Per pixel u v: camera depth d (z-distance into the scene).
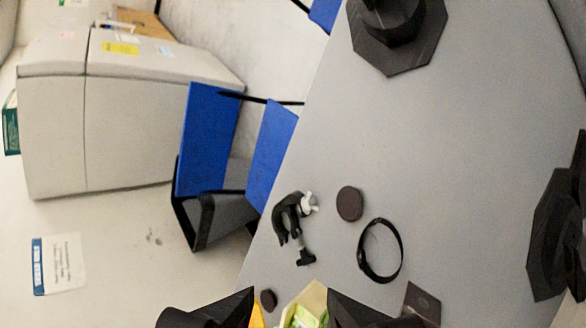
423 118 0.341
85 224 0.962
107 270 0.886
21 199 0.690
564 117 0.113
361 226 0.432
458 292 0.293
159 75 1.152
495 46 0.233
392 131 0.382
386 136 0.390
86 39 0.972
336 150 0.465
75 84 0.794
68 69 0.733
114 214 1.135
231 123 0.921
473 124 0.278
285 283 0.580
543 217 0.163
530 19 0.158
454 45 0.289
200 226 1.130
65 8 1.983
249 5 1.678
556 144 0.140
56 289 0.618
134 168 1.287
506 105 0.230
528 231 0.195
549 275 0.110
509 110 0.226
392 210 0.387
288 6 1.416
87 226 0.964
